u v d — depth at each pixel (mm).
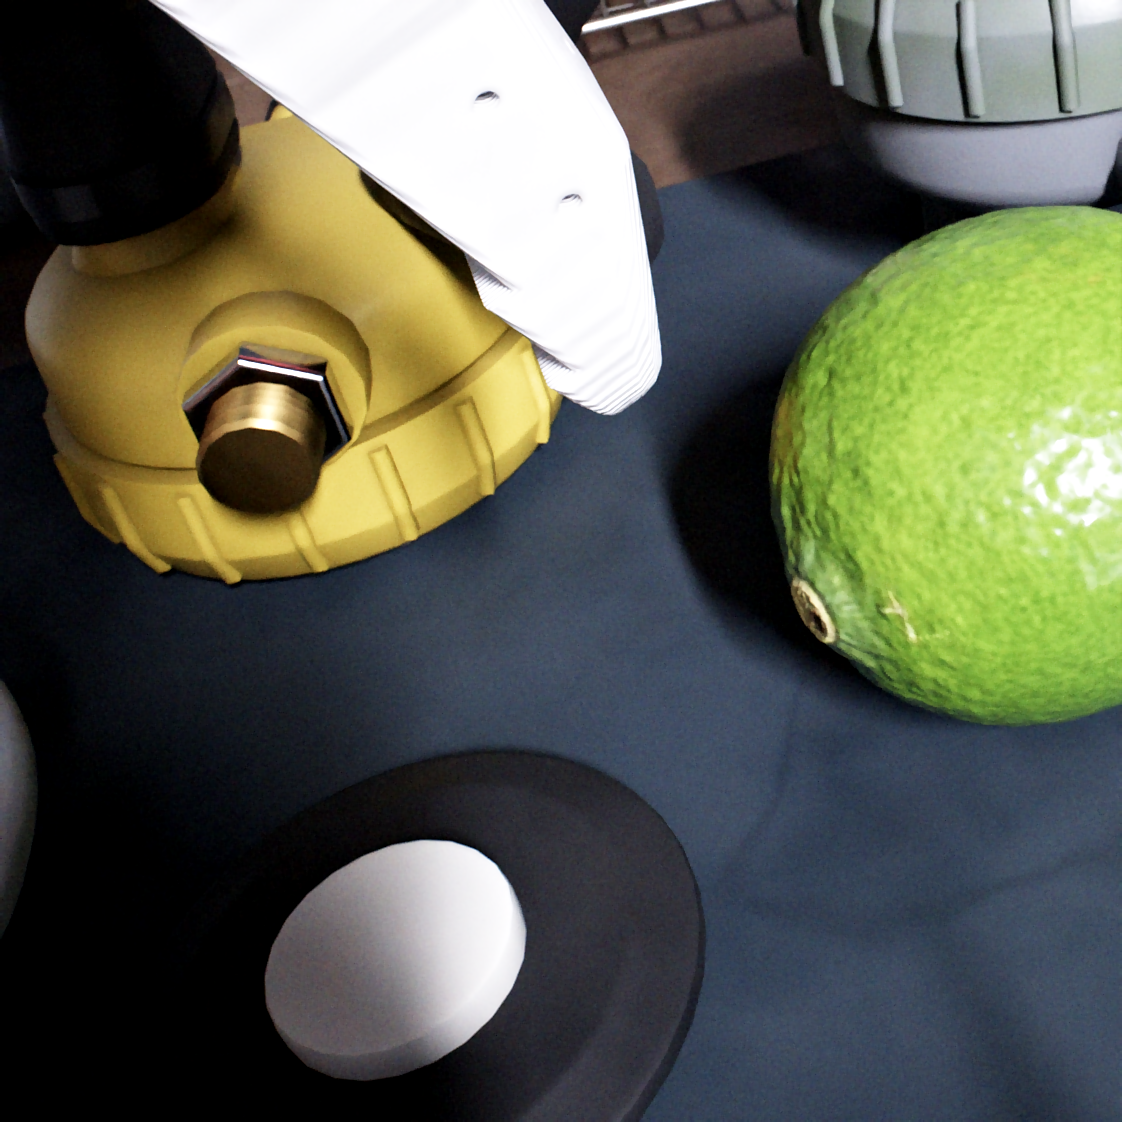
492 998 147
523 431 219
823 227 283
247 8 77
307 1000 145
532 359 218
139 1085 144
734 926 160
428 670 196
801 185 298
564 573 210
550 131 92
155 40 195
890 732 181
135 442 195
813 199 292
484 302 100
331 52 81
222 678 198
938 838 168
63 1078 150
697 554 211
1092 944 155
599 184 96
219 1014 149
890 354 154
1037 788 172
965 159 226
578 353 106
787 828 171
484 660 197
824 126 325
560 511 221
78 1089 149
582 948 153
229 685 197
